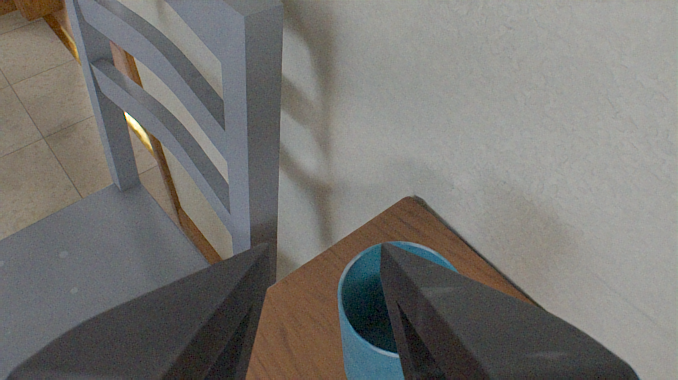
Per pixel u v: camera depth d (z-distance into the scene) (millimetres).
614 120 289
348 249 440
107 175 1533
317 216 685
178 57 570
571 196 339
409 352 118
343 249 440
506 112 349
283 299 410
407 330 122
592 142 307
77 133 1637
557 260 377
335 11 444
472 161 398
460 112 383
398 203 472
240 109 449
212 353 95
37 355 75
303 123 590
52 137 1624
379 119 469
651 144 279
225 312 102
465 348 81
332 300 410
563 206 348
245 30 392
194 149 637
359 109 487
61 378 70
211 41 471
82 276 809
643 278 324
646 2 246
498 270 437
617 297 348
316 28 478
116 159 864
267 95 448
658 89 262
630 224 313
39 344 740
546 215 364
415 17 373
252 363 378
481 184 403
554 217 359
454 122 393
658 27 248
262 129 469
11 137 1621
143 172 1543
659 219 296
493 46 331
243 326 122
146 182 1520
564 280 381
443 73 378
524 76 323
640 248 315
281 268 924
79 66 1841
